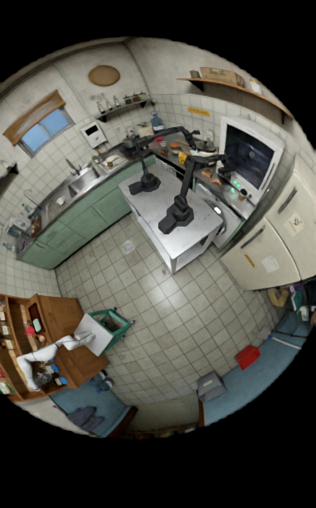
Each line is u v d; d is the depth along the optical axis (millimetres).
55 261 1925
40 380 313
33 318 943
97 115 1025
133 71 545
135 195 1090
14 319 798
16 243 1510
